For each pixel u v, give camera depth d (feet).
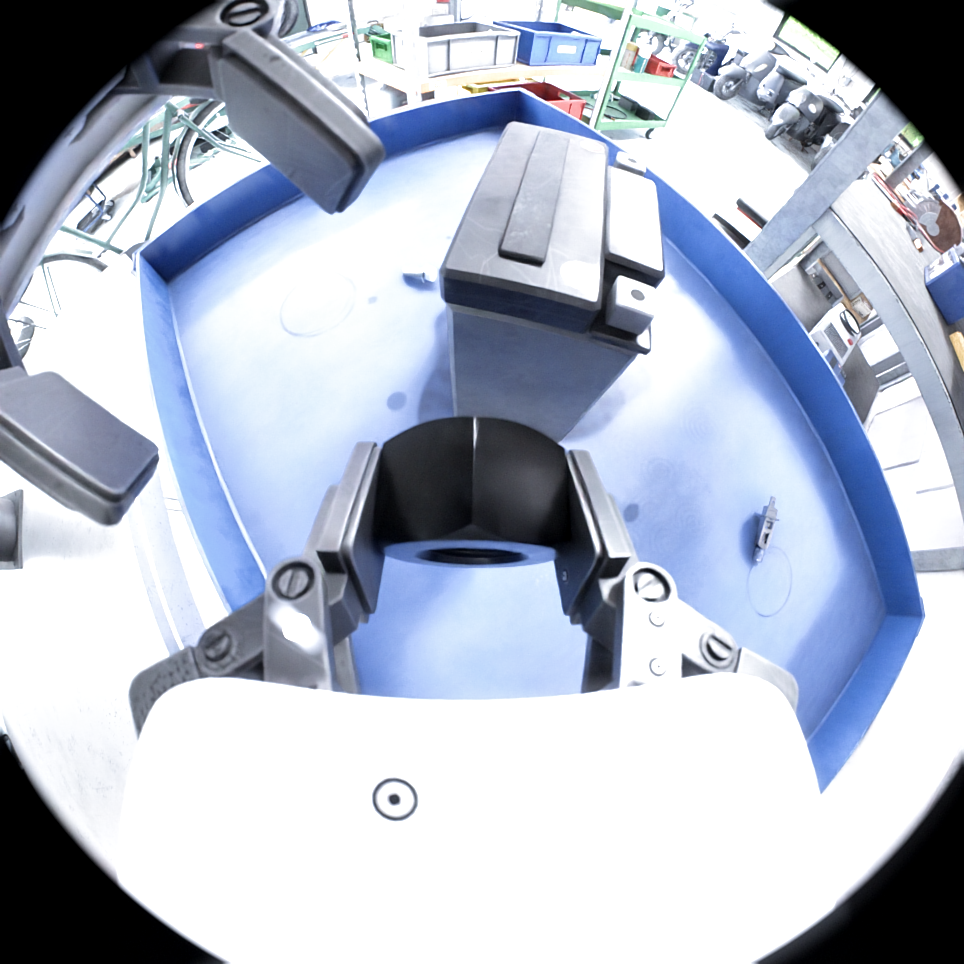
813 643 0.674
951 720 0.278
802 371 0.739
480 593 0.653
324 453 0.680
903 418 1.539
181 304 0.726
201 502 0.538
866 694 0.563
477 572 0.660
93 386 0.576
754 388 0.795
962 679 0.323
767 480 0.747
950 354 0.545
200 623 0.651
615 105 4.694
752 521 0.722
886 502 0.627
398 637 0.625
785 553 0.715
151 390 0.511
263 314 0.732
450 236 0.809
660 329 0.799
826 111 4.523
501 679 0.623
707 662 0.192
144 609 0.502
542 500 0.277
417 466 0.275
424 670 0.616
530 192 0.312
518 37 2.167
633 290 0.302
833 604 0.699
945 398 0.501
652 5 5.984
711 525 0.712
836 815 0.388
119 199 4.078
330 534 0.221
